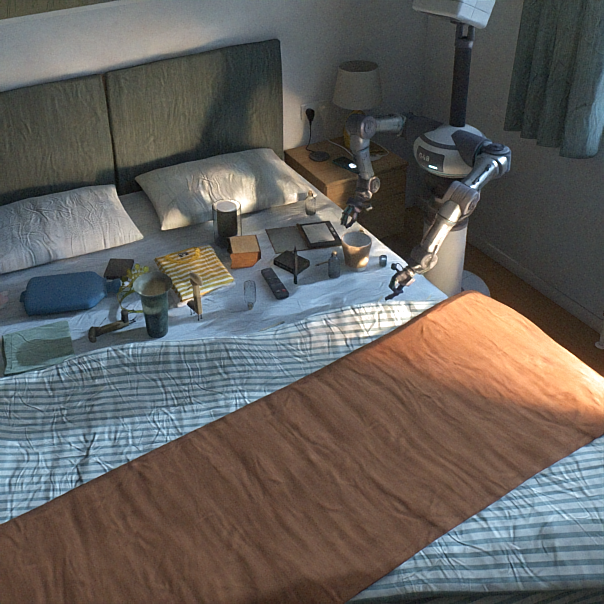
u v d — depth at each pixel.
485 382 1.869
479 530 1.500
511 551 1.457
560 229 2.962
